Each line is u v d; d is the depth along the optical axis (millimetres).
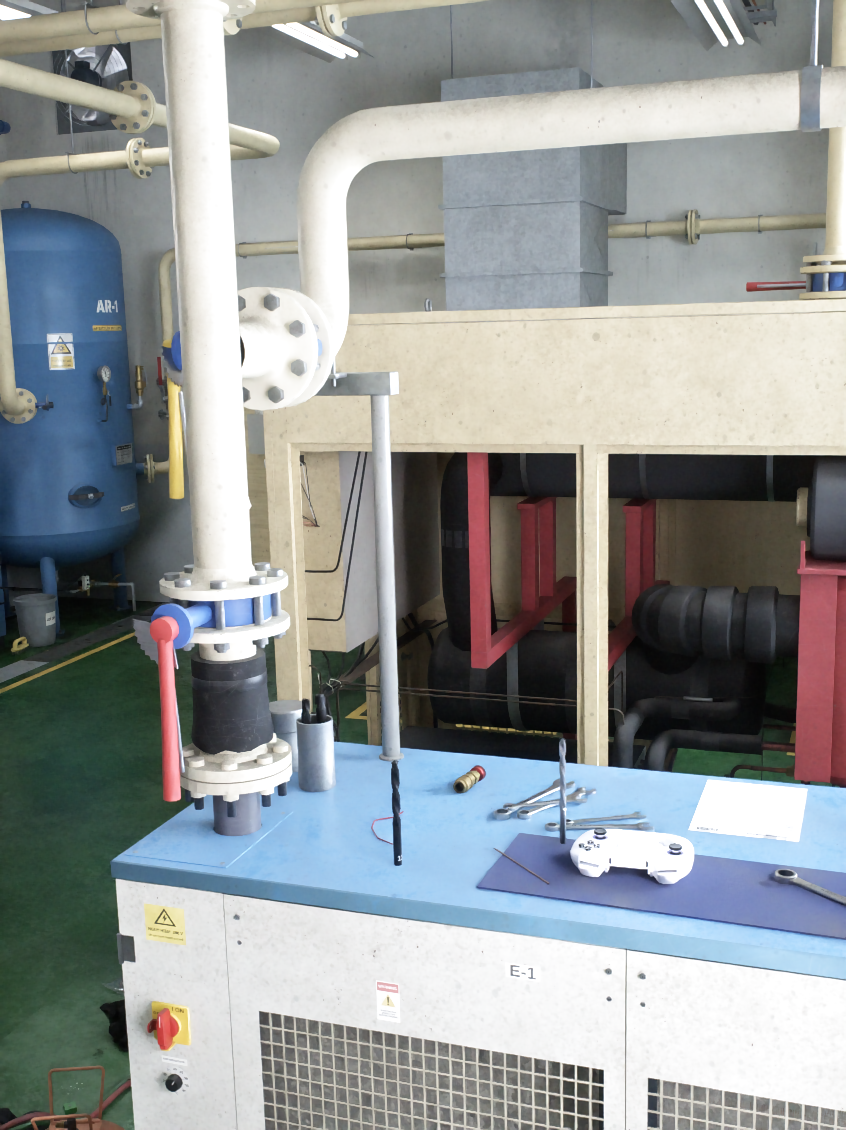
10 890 4301
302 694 3228
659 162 7162
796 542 3742
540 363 2845
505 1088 1823
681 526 3847
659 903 1776
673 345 2740
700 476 3298
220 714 1998
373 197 7759
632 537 3375
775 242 7036
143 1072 2042
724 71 6959
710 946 1676
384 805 2176
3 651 7554
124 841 4688
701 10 5573
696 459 3285
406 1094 1972
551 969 1763
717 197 7093
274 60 7807
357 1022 1887
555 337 2823
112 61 8374
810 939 1670
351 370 3000
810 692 2826
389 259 7798
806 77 1959
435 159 7587
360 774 2329
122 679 6874
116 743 5807
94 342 7705
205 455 1937
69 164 6732
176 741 1877
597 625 2919
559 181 6216
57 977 3711
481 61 7388
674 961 1700
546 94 2111
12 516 7691
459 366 2909
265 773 2004
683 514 3839
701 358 2725
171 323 8171
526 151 6243
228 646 1950
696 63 6999
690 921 1728
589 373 2812
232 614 1958
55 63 8332
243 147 6023
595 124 2078
